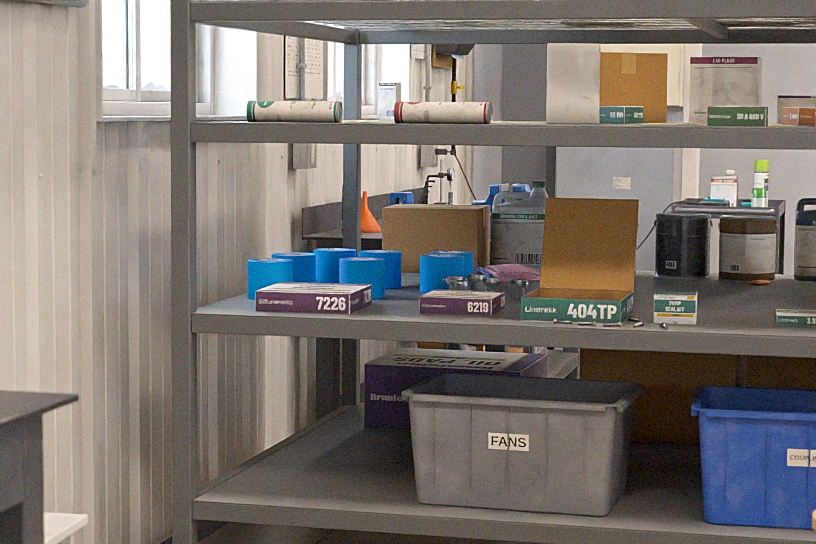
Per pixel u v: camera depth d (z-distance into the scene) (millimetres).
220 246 5424
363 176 7046
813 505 4109
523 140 4102
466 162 8892
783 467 4109
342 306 4338
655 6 4000
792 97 5235
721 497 4152
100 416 4637
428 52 7879
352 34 5681
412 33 5680
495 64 8981
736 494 4144
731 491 4145
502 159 8710
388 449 5061
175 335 4353
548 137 4087
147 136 4888
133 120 4730
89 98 4470
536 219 5464
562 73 4408
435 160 7920
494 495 4300
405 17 4147
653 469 4806
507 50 8657
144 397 4923
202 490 4519
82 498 4543
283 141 4248
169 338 5091
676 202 7832
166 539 5053
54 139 4322
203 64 5684
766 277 5216
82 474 4537
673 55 8541
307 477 4668
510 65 8659
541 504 4270
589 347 4106
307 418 6349
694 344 4045
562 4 4052
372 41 5716
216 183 5376
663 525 4157
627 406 4261
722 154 12185
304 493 4474
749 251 5196
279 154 5957
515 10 4081
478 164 9048
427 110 4256
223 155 5480
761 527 4144
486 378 4619
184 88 4291
